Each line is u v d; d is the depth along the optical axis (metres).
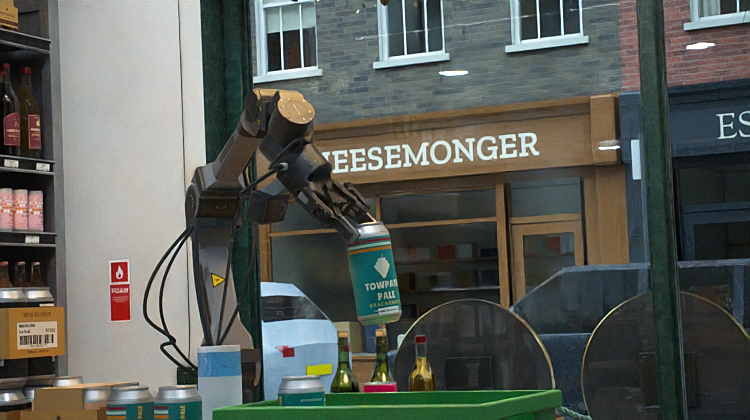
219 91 4.843
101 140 4.921
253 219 2.289
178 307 4.761
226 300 2.500
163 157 4.814
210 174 2.485
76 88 4.974
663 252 4.226
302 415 1.995
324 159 2.260
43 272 4.853
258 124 2.301
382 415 1.944
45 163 4.765
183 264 4.761
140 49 4.871
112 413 2.121
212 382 2.148
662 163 4.242
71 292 4.943
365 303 2.202
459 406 1.899
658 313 4.224
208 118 4.771
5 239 4.579
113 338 4.862
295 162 2.244
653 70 4.263
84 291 4.921
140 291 4.826
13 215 4.688
